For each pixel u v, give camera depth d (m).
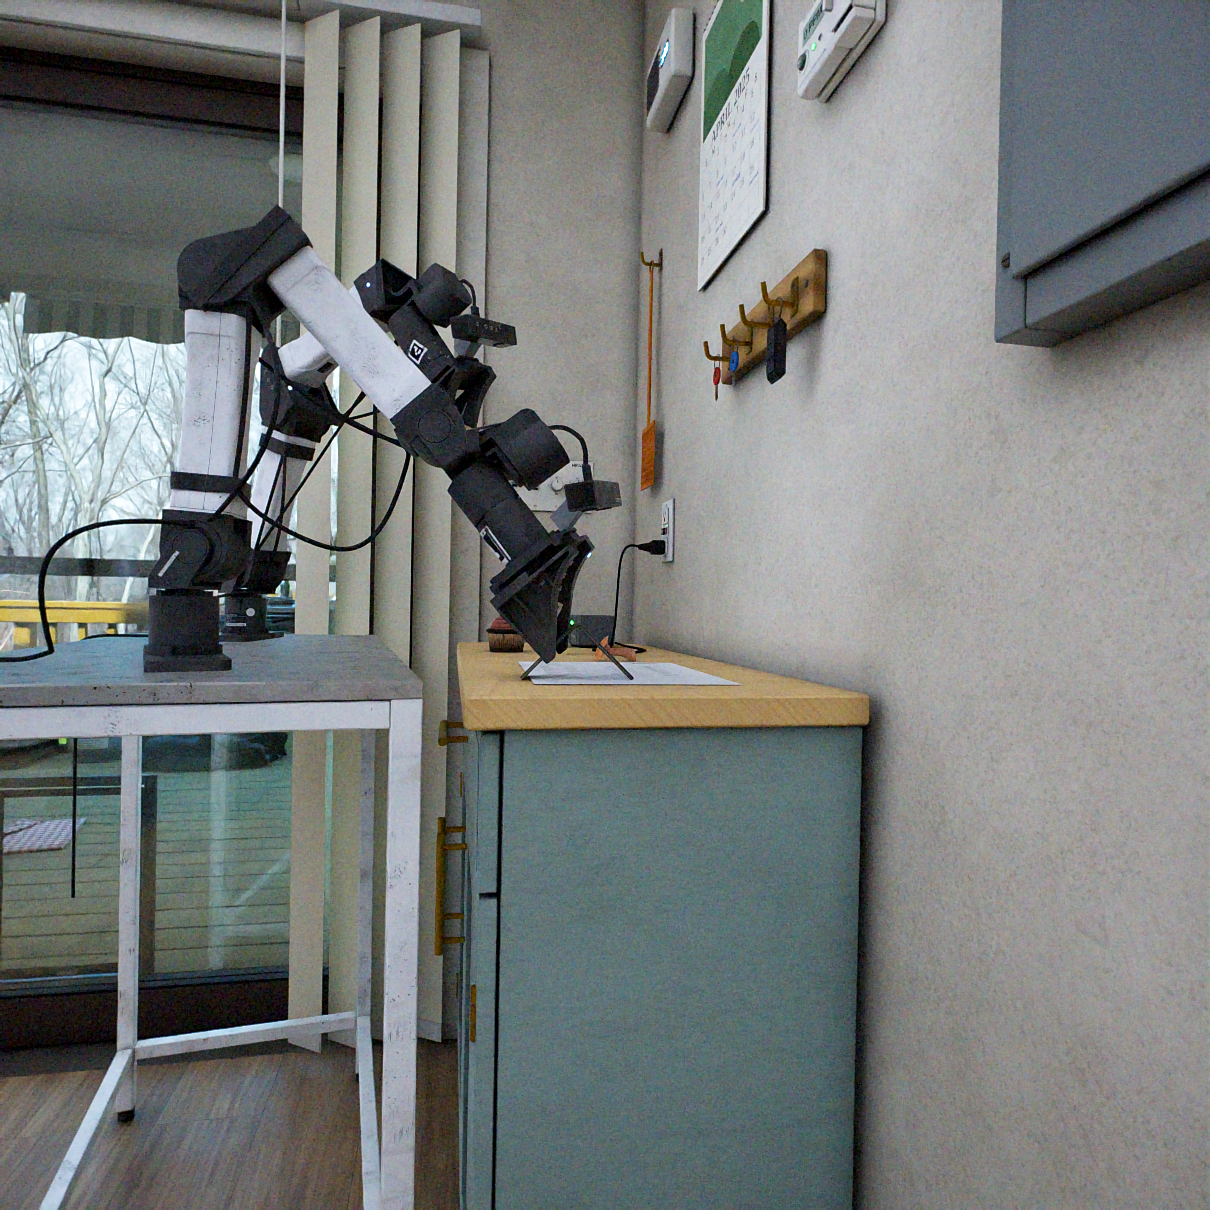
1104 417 0.496
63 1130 1.389
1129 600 0.475
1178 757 0.441
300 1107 1.465
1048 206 0.472
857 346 0.803
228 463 0.777
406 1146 0.674
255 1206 1.224
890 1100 0.719
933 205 0.679
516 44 1.723
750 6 1.092
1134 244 0.424
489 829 0.688
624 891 0.710
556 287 1.745
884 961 0.733
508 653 1.246
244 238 0.754
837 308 0.847
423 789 1.649
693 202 1.375
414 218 1.610
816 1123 0.749
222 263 0.752
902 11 0.732
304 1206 1.226
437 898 1.074
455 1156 1.344
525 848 0.693
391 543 1.629
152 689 0.609
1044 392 0.547
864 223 0.794
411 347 1.112
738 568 1.126
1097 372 0.502
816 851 0.746
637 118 1.776
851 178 0.822
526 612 0.802
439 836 1.073
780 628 0.979
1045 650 0.542
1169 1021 0.444
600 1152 0.708
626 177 1.773
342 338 0.787
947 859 0.644
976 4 0.627
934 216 0.677
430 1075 1.572
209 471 0.772
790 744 0.740
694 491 1.339
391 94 1.630
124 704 0.612
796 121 0.959
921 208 0.697
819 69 0.828
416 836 0.674
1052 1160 0.527
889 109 0.752
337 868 1.628
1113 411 0.489
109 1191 1.249
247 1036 1.476
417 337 1.109
